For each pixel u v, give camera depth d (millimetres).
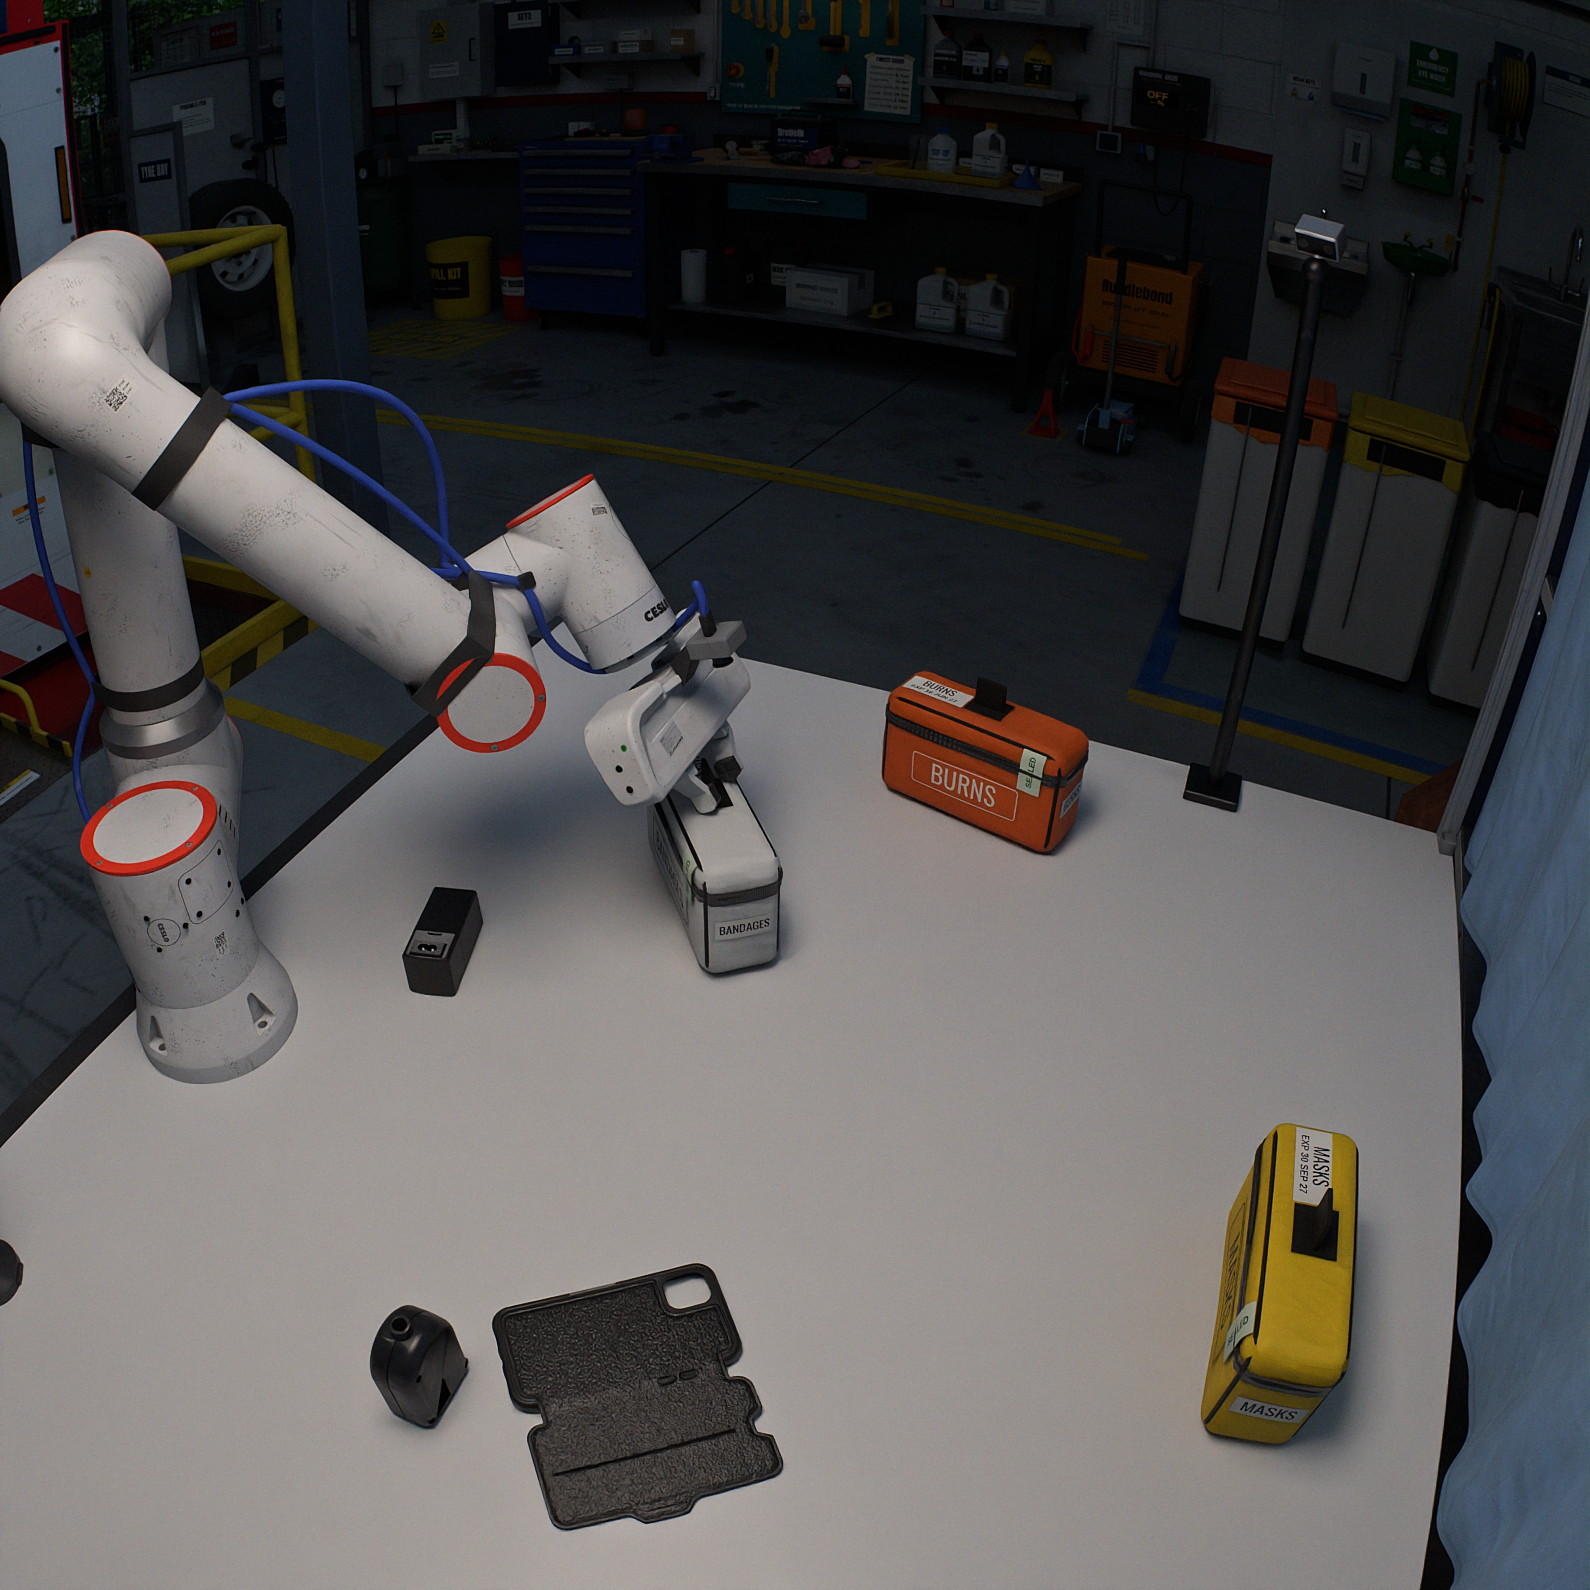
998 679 2881
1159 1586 607
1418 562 2699
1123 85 4138
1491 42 3311
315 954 1045
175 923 839
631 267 5085
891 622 3096
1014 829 1170
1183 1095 933
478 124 5423
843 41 4444
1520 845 995
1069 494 3868
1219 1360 685
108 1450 644
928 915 1106
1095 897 1129
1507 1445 565
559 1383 716
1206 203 4285
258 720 2701
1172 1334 757
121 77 4078
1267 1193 721
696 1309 767
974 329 4618
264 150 4981
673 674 978
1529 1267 658
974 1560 631
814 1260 814
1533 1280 649
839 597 3202
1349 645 2911
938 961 1058
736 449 4109
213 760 946
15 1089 1774
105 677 874
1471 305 3983
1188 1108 922
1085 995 1025
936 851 1181
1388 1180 852
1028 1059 967
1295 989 1028
